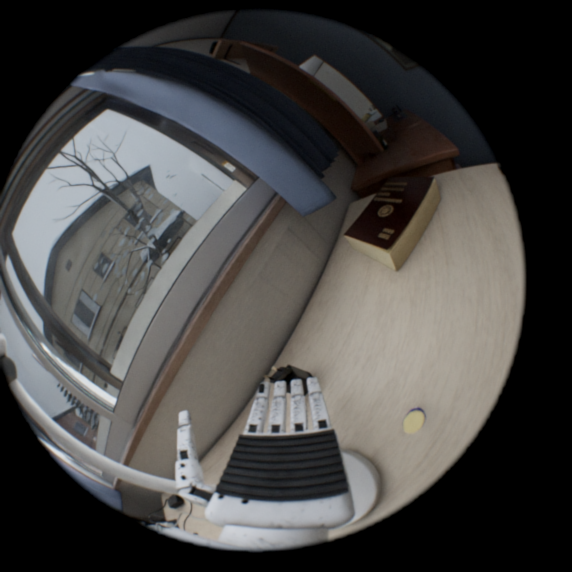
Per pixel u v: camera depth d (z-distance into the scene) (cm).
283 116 23.6
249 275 31.5
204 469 20.2
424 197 15.0
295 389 14.9
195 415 26.0
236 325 30.4
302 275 36.8
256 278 32.1
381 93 33.7
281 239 34.5
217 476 16.9
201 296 30.4
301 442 6.9
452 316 9.1
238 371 30.4
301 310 36.8
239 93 20.5
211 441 26.9
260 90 21.8
